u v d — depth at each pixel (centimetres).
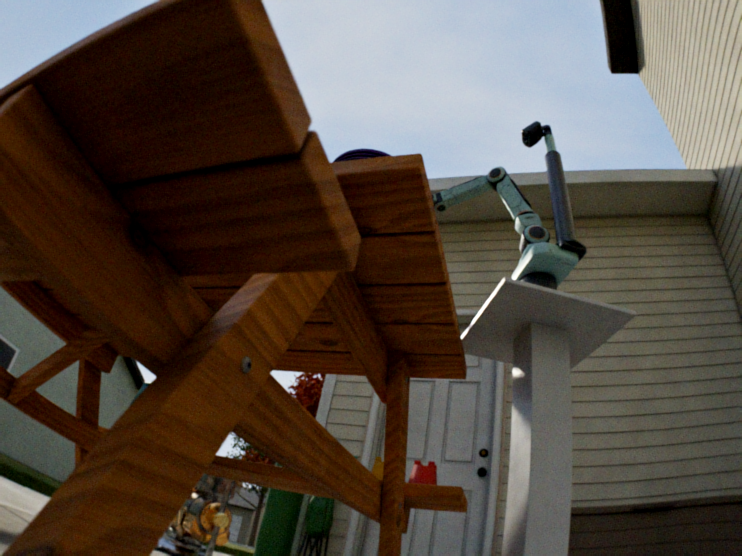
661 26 371.3
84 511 25.4
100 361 150.8
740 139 254.9
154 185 33.6
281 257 38.2
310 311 62.8
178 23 22.1
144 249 38.6
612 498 236.3
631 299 317.5
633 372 283.4
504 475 269.0
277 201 32.8
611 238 357.6
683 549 155.4
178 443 36.1
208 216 35.5
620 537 171.2
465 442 303.9
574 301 92.2
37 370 113.3
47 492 262.7
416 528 274.6
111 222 34.8
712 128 303.1
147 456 32.4
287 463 65.1
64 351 114.7
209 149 29.7
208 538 173.2
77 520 24.6
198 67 24.4
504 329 105.6
